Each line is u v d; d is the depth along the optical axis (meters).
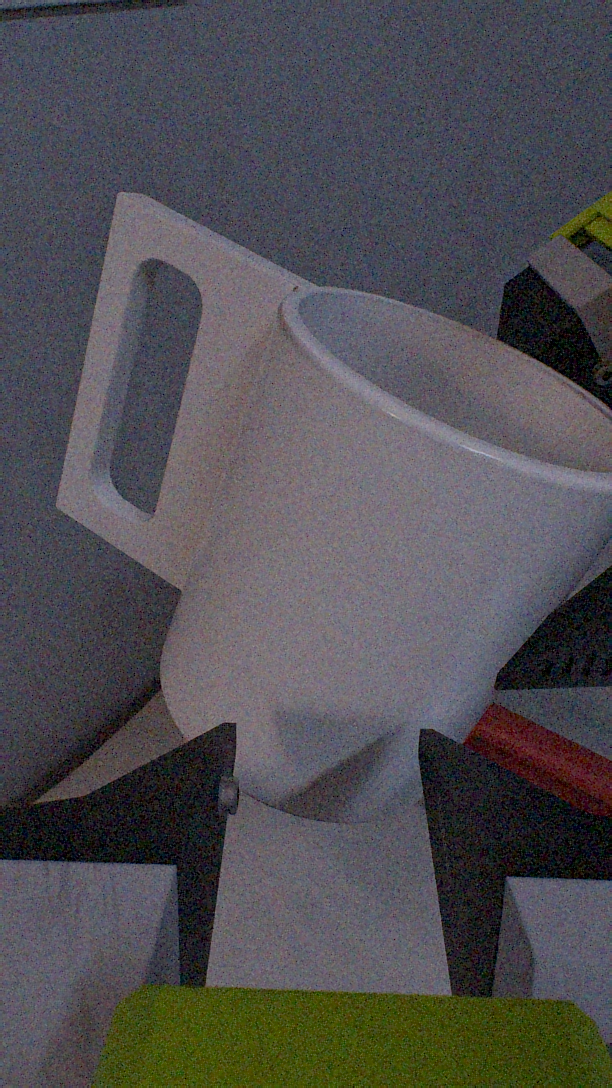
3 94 0.294
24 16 0.287
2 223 0.318
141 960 0.069
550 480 0.121
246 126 0.406
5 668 0.446
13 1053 0.060
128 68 0.333
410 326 0.185
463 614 0.137
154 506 0.493
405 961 0.436
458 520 0.125
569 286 0.190
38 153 0.317
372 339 0.185
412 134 0.541
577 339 0.188
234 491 0.153
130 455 0.450
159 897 0.076
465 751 0.128
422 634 0.139
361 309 0.177
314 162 0.466
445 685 0.149
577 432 0.174
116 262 0.177
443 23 0.510
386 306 0.180
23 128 0.306
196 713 0.171
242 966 0.430
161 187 0.378
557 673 0.151
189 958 0.091
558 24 0.648
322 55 0.429
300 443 0.133
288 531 0.139
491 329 0.856
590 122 0.813
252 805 0.504
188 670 0.172
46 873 0.079
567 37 0.673
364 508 0.128
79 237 0.352
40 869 0.080
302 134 0.445
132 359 0.195
